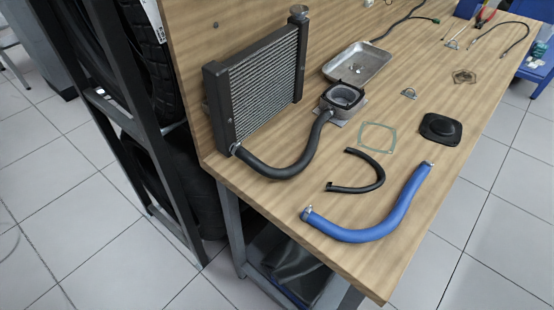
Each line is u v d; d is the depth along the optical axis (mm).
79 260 1492
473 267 1484
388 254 625
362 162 783
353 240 624
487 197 1749
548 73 2168
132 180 1412
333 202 705
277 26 751
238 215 1038
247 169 766
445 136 836
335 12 938
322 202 705
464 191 1772
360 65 1047
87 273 1452
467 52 1130
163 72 657
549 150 1985
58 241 1555
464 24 1272
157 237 1573
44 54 2003
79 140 2013
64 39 919
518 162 1918
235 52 681
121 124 933
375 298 587
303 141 830
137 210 1675
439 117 888
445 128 845
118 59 640
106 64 1030
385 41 1178
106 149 1963
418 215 685
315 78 1018
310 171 763
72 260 1492
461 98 955
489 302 1381
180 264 1482
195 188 1084
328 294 1238
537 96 2289
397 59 1096
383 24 1267
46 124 2109
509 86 2428
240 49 689
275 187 731
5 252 1516
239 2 618
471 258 1513
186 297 1385
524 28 1254
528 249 1545
